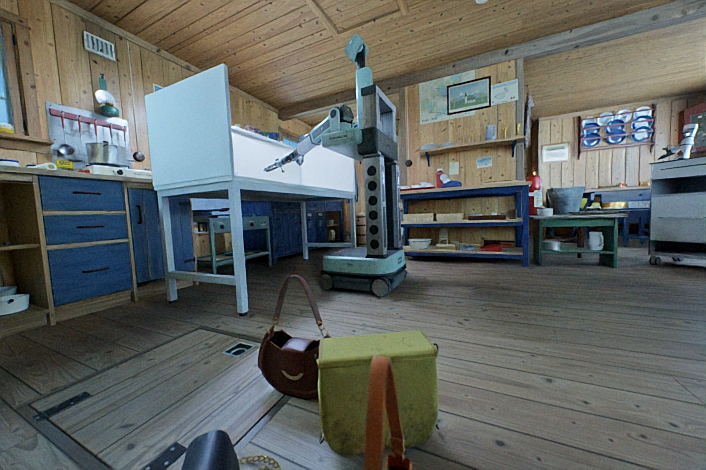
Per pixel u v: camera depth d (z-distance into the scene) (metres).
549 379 0.819
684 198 2.004
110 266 1.678
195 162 1.496
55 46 1.831
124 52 2.191
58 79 1.838
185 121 1.504
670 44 2.716
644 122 4.222
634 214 3.103
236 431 0.672
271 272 2.585
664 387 0.762
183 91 1.491
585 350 0.972
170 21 2.105
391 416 0.402
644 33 2.518
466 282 1.935
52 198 1.449
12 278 1.643
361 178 4.388
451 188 2.548
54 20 1.825
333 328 1.254
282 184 1.759
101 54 2.036
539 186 2.608
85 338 1.264
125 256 1.751
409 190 2.787
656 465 0.539
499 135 2.731
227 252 2.972
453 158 2.940
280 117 3.915
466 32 2.392
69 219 1.509
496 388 0.789
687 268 2.054
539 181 2.604
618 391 0.754
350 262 1.746
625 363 0.883
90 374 0.957
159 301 1.801
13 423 0.733
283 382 0.799
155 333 1.286
